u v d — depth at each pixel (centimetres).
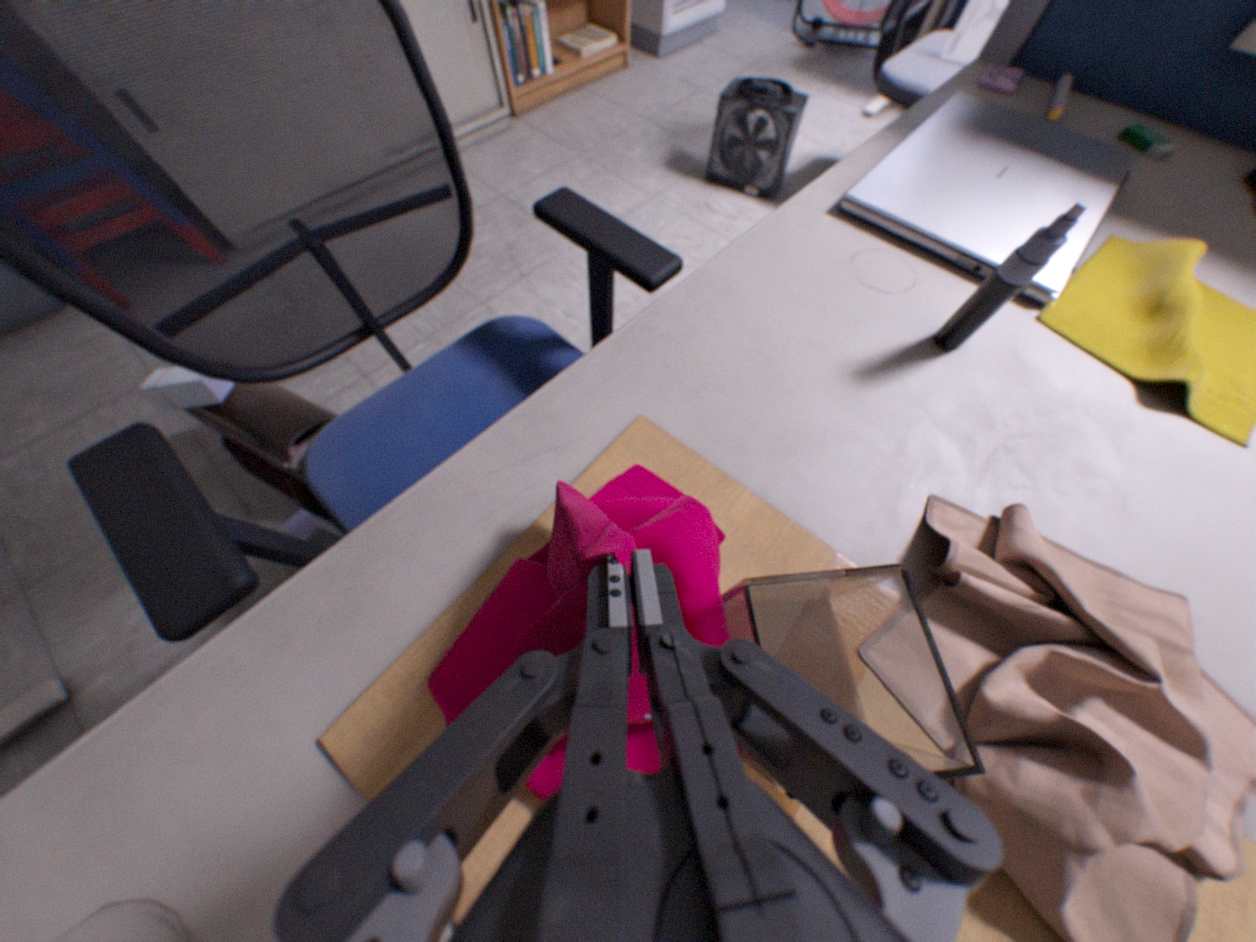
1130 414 32.1
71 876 18.8
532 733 10.2
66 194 35.4
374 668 22.9
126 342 126.7
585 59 201.3
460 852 8.3
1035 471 29.6
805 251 39.9
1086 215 40.6
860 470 29.2
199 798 20.2
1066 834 17.1
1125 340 35.3
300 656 23.0
